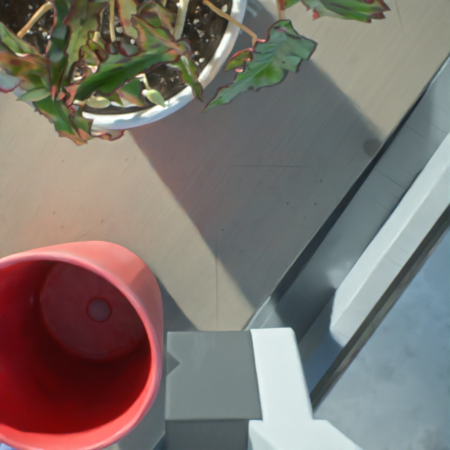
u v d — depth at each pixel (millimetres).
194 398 74
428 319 469
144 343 444
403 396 480
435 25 407
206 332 84
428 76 412
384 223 947
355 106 419
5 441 372
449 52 409
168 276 448
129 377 418
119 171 438
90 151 437
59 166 441
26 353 428
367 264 899
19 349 424
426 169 913
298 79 419
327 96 419
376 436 487
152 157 435
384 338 474
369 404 483
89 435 379
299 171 429
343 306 883
